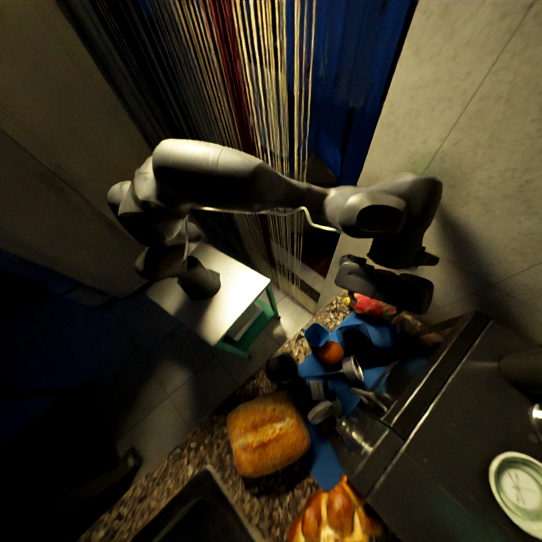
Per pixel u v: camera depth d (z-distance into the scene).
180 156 0.313
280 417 0.522
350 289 0.505
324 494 0.496
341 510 0.452
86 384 1.452
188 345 1.605
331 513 0.455
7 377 1.580
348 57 1.346
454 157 0.344
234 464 0.556
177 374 1.510
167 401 1.430
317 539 0.438
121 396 1.464
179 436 1.330
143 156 1.171
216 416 0.611
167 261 0.665
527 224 0.338
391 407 0.416
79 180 1.055
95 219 1.219
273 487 0.529
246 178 0.325
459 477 0.329
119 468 1.108
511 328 0.491
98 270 1.437
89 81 0.866
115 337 1.675
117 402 1.448
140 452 1.304
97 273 1.446
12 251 1.062
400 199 0.351
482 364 0.402
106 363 1.581
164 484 0.546
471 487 0.323
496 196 0.341
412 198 0.351
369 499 0.324
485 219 0.374
